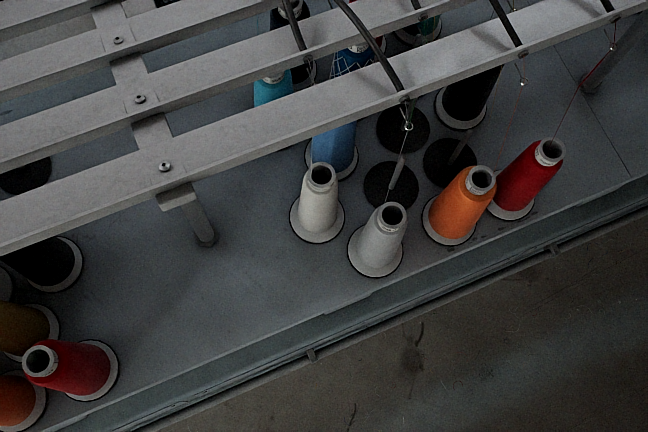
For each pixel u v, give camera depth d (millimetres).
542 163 565
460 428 1927
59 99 693
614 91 721
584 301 2055
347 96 407
